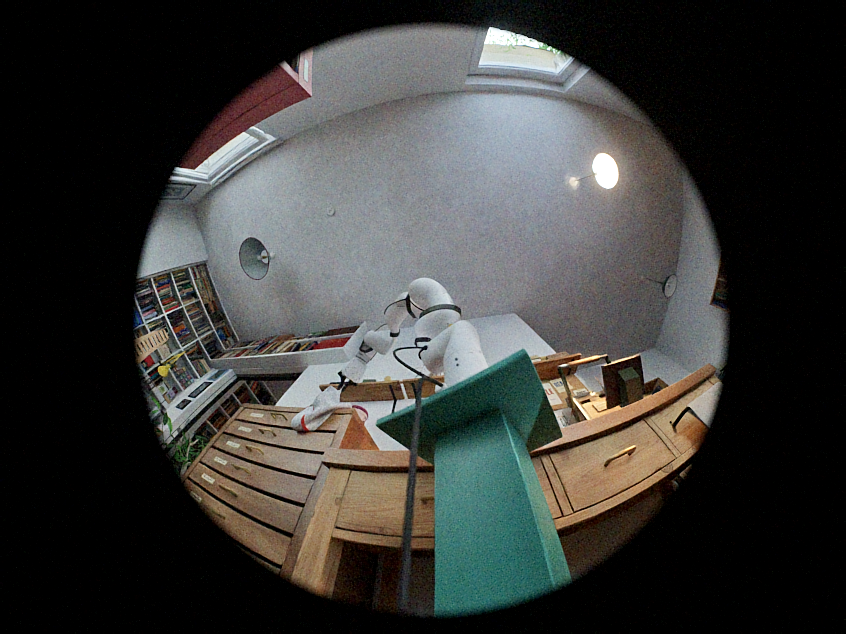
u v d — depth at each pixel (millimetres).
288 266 2060
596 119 1230
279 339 2264
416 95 1292
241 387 2435
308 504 306
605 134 1297
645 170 1387
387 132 1477
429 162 1620
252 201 1685
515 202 1765
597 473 244
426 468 336
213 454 385
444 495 154
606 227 1794
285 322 2394
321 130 1417
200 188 1350
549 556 70
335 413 585
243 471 357
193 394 1408
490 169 1634
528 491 118
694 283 1603
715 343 1273
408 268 2088
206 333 1941
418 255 2026
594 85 833
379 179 1689
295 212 1793
